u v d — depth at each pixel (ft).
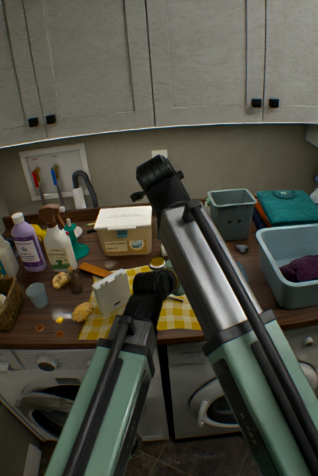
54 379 3.239
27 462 3.873
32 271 3.555
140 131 4.069
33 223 4.466
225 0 2.322
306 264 2.957
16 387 3.327
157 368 3.082
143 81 2.729
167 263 2.301
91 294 3.180
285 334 2.841
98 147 4.167
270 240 3.277
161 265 3.443
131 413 1.233
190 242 1.398
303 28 2.450
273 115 2.951
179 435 4.412
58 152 4.155
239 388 1.063
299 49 2.574
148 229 3.480
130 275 3.404
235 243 3.768
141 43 2.520
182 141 4.176
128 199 4.661
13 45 2.425
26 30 2.360
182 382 3.291
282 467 0.867
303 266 2.951
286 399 1.001
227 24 2.453
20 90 2.683
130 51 2.558
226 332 1.142
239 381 1.053
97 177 4.427
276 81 2.746
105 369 1.279
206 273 1.316
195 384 3.339
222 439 4.489
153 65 2.645
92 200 4.447
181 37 2.522
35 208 4.661
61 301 3.117
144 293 1.833
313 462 0.864
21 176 4.335
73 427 1.151
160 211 1.562
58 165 4.267
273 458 0.904
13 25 2.316
